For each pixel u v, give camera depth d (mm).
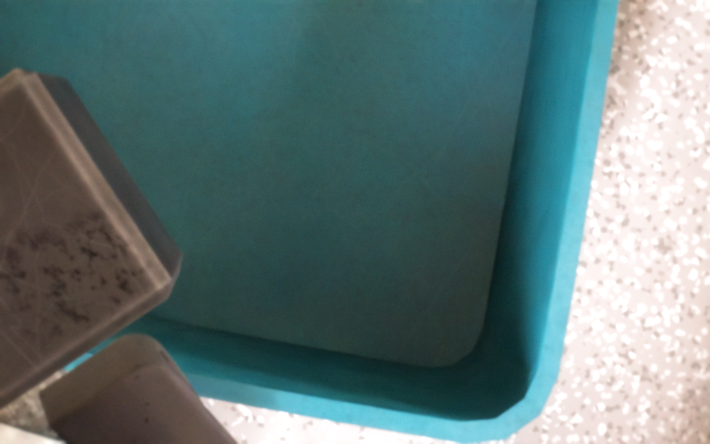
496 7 441
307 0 441
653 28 444
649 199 441
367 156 438
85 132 135
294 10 441
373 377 391
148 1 441
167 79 439
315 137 438
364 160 438
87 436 182
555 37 398
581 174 351
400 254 436
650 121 442
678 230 440
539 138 396
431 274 436
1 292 126
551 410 437
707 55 443
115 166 142
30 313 127
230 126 438
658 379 437
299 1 441
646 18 444
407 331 435
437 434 347
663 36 444
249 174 437
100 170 129
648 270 439
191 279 436
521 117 429
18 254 126
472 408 362
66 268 127
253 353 395
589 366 437
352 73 439
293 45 440
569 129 360
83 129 135
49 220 126
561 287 349
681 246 440
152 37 440
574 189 350
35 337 127
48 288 127
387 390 373
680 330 438
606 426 436
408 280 436
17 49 440
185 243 436
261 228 437
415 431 347
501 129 438
